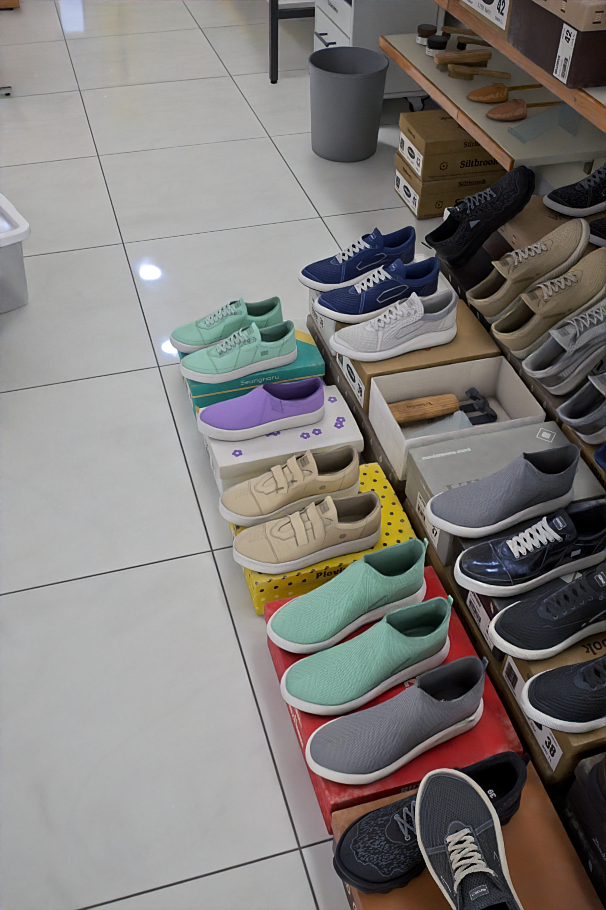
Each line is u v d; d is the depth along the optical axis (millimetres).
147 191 2747
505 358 1798
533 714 1175
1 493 1794
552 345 1675
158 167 2869
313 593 1416
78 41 3733
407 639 1291
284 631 1372
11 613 1580
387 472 1736
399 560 1455
